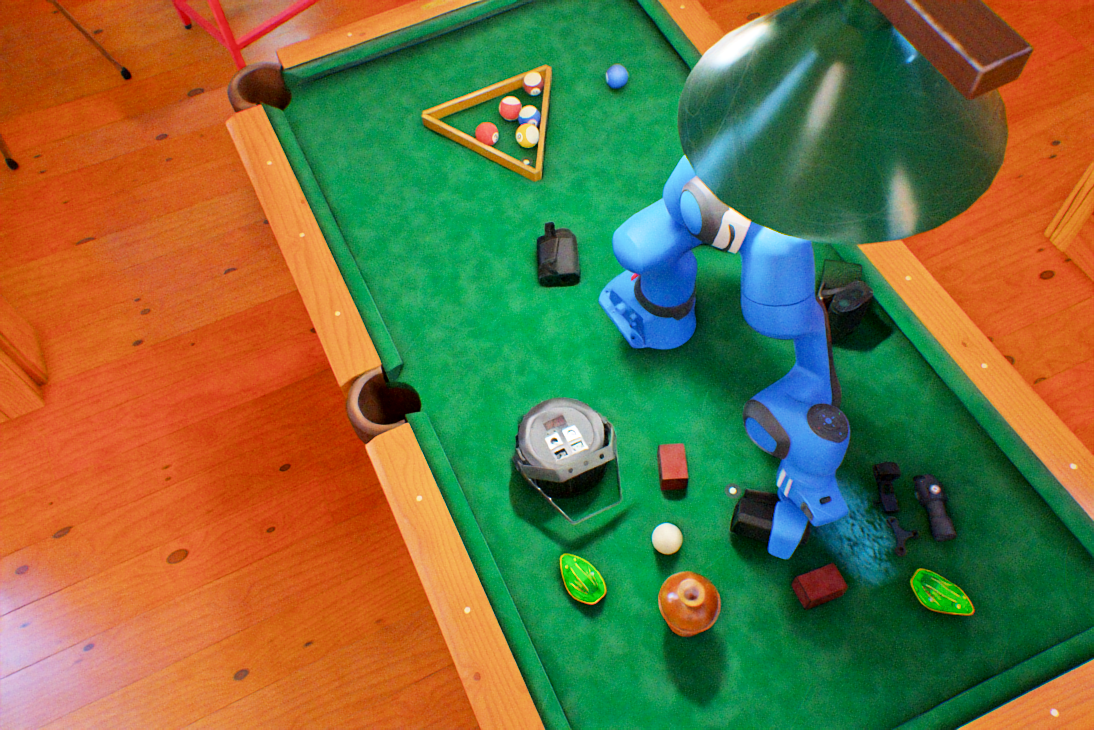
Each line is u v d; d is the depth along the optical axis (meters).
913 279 2.063
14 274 3.215
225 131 3.499
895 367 2.012
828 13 0.938
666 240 1.747
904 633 1.742
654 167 2.320
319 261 2.168
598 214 2.257
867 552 1.817
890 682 1.702
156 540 2.723
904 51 0.918
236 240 3.247
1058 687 1.645
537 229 2.244
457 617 1.745
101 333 3.083
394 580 2.625
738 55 1.017
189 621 2.602
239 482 2.798
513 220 2.261
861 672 1.712
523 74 2.454
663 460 1.875
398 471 1.897
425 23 2.547
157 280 3.178
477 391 2.033
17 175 3.431
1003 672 1.671
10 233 3.302
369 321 2.085
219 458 2.840
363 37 2.526
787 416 1.581
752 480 1.900
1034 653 1.718
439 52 2.554
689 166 1.551
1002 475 1.883
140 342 3.059
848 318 1.960
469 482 1.928
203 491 2.789
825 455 1.548
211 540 2.713
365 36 2.527
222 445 2.861
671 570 1.817
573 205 2.274
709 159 1.010
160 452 2.860
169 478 2.816
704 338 2.070
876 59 0.915
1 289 3.187
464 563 1.795
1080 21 3.541
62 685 2.540
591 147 2.362
